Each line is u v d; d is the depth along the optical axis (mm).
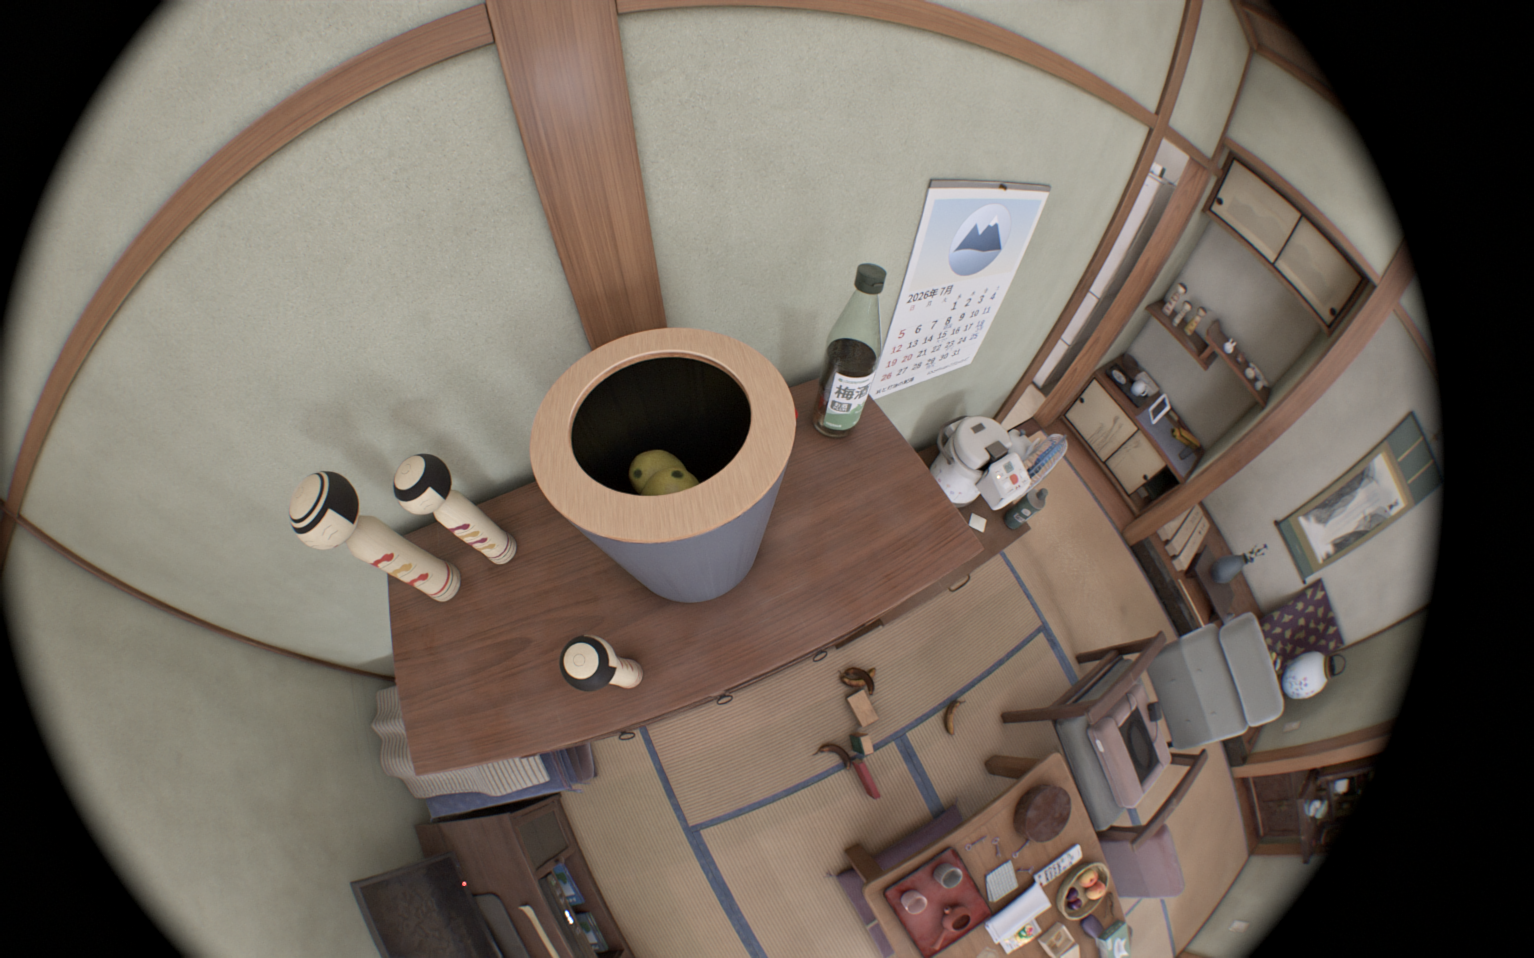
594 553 628
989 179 542
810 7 259
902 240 612
